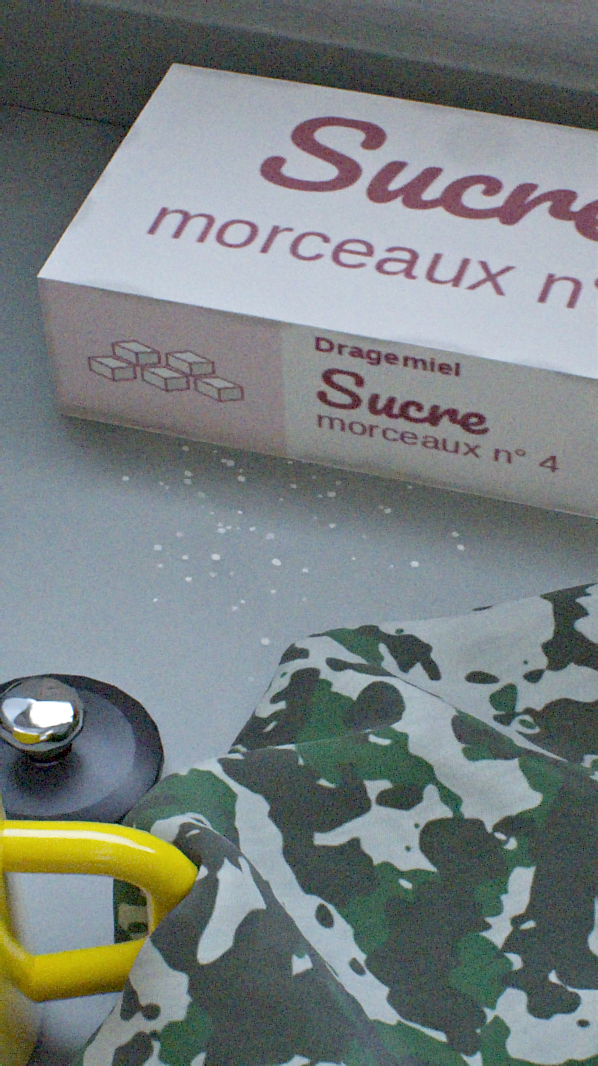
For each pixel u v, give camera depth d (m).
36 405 0.632
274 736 0.536
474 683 0.558
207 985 0.446
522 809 0.518
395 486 0.610
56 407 0.632
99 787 0.538
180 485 0.612
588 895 0.508
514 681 0.557
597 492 0.593
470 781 0.520
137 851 0.445
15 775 0.539
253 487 0.611
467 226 0.599
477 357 0.567
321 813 0.510
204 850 0.459
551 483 0.596
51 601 0.585
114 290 0.585
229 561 0.594
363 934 0.504
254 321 0.579
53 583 0.589
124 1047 0.449
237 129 0.628
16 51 0.702
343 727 0.532
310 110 0.633
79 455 0.619
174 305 0.583
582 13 0.664
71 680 0.561
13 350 0.647
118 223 0.602
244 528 0.601
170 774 0.507
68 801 0.535
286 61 0.672
